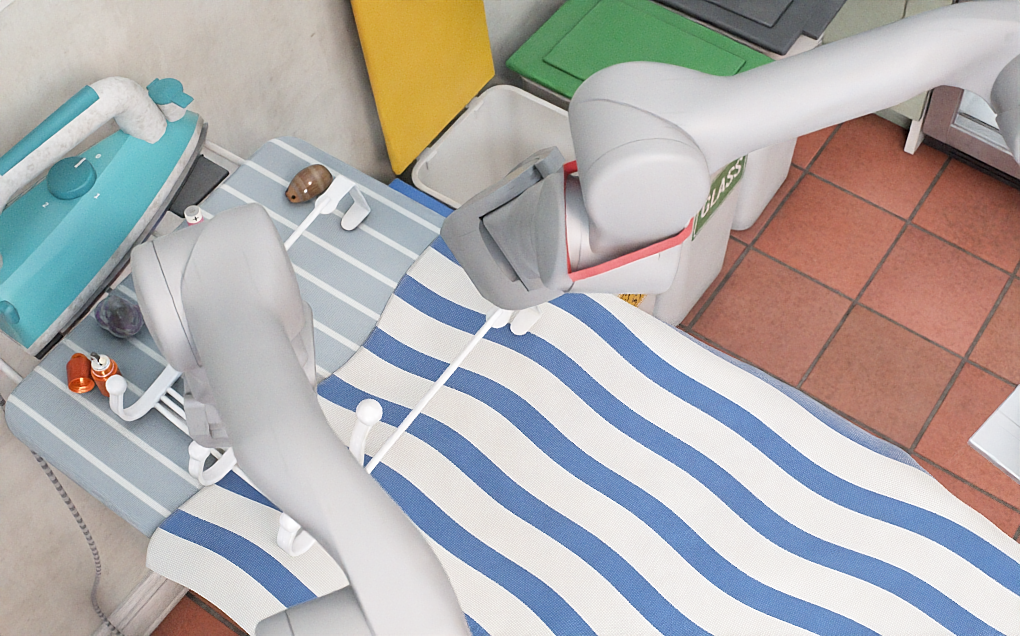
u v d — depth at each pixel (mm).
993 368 2125
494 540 1030
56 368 1133
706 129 678
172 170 1234
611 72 697
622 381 1105
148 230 1217
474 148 1921
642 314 1143
